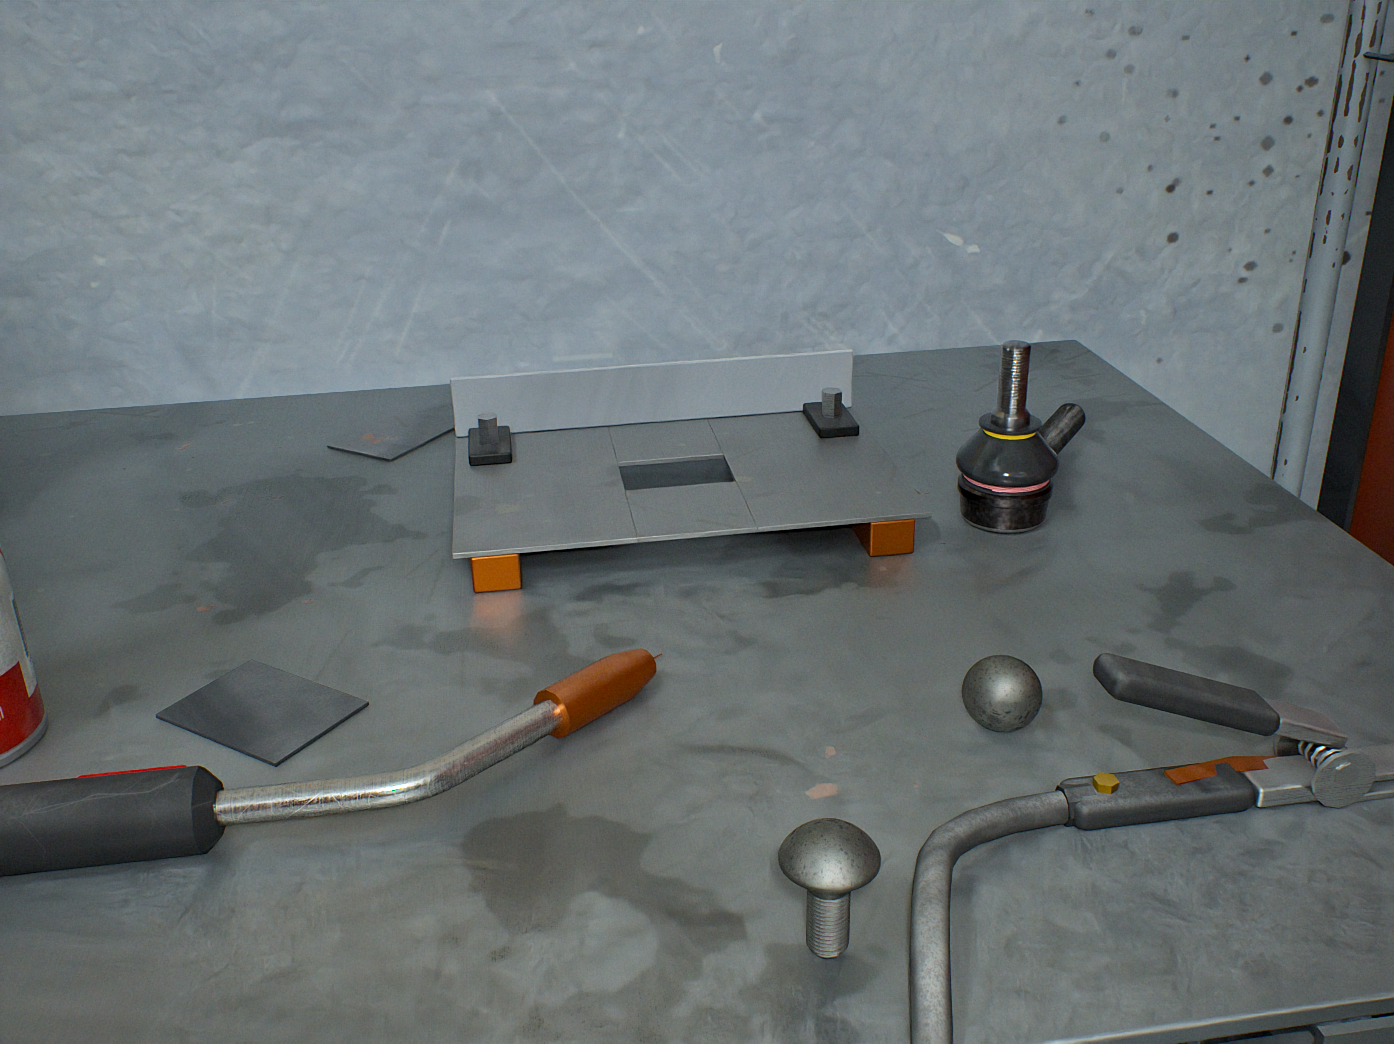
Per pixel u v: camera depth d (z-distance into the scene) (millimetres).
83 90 884
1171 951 425
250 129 910
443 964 427
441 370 999
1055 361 965
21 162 896
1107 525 713
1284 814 487
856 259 1013
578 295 992
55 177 903
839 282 1019
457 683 582
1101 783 481
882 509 682
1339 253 984
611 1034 399
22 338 943
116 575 686
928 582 658
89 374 960
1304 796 488
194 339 962
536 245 972
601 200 966
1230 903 445
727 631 618
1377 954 422
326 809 479
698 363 792
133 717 564
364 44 899
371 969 426
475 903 453
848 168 984
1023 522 700
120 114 893
